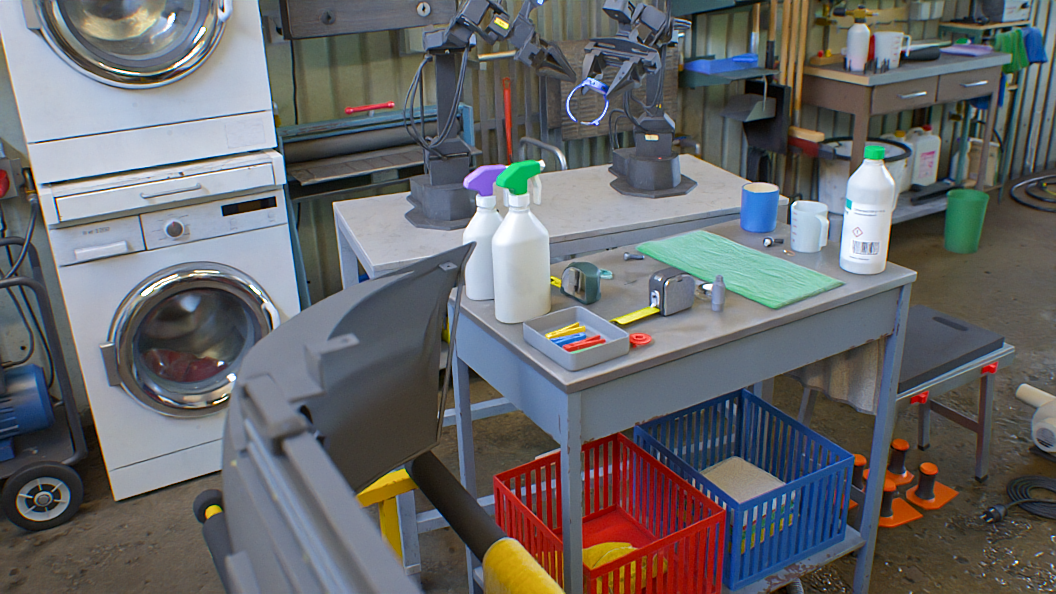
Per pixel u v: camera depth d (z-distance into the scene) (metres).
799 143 3.783
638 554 1.684
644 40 1.707
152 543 2.418
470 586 2.023
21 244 2.604
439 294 1.492
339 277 3.290
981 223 4.131
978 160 4.804
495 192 2.318
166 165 2.404
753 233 2.008
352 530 0.665
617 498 2.128
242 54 2.363
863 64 3.822
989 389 2.407
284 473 0.758
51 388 2.907
